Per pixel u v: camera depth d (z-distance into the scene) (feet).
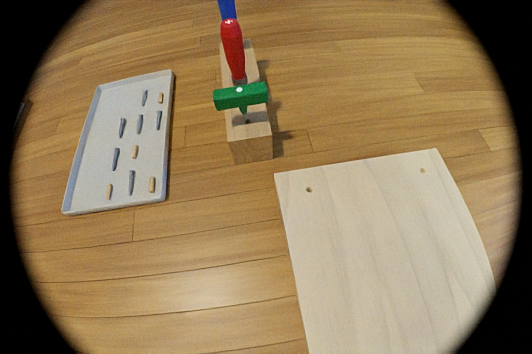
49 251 1.135
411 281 0.934
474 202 1.150
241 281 1.042
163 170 1.271
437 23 2.032
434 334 0.824
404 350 0.810
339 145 1.361
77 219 1.217
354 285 0.945
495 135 1.354
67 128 1.561
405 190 1.131
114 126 1.516
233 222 1.174
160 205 1.238
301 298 0.934
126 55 1.940
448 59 1.734
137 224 1.191
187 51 1.886
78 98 1.715
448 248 0.984
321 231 1.059
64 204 1.204
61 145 1.487
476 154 1.291
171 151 1.400
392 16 2.064
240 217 1.184
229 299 1.008
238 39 0.954
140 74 1.782
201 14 2.197
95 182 1.314
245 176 1.294
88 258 1.112
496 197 1.152
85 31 2.317
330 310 0.906
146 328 0.957
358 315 0.889
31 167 1.417
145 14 2.319
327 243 1.033
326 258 1.003
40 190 1.322
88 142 1.466
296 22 2.023
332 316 0.894
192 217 1.196
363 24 1.984
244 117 1.143
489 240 1.046
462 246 0.982
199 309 0.992
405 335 0.837
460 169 1.249
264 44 1.869
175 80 1.711
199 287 1.036
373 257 0.993
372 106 1.495
